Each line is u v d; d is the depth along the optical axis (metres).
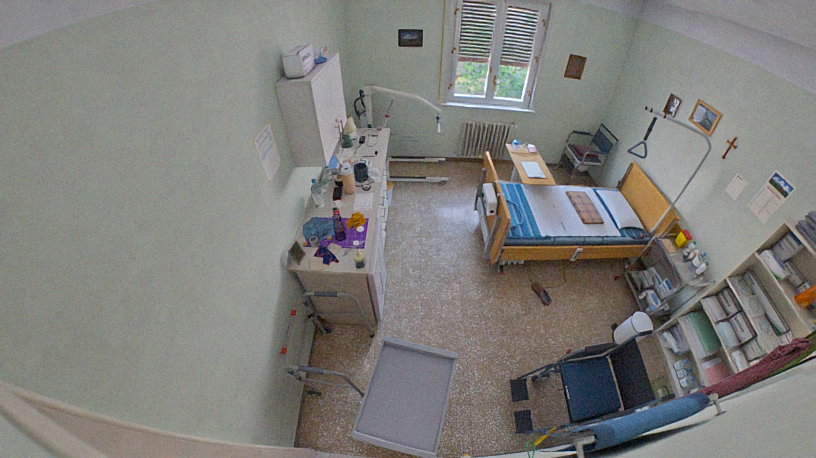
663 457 0.347
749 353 1.241
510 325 2.464
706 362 1.541
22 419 0.132
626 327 2.109
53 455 0.122
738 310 1.418
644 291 2.456
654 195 2.538
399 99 3.618
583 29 2.738
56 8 0.280
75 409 0.297
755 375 0.766
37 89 0.294
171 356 0.741
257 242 1.439
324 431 1.796
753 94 1.291
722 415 0.525
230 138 1.138
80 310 0.428
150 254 0.699
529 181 2.831
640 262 2.892
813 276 0.875
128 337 0.573
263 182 1.490
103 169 0.511
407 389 1.347
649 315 2.169
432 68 3.297
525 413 1.790
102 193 0.514
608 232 2.579
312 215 2.189
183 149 0.840
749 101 1.342
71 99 0.383
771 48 1.037
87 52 0.393
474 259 3.012
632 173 2.910
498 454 1.629
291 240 1.914
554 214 2.761
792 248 1.004
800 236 0.873
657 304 2.255
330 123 1.971
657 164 2.608
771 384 0.650
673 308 2.272
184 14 0.697
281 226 1.749
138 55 0.559
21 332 0.270
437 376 1.398
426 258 3.019
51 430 0.153
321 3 2.058
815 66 0.755
